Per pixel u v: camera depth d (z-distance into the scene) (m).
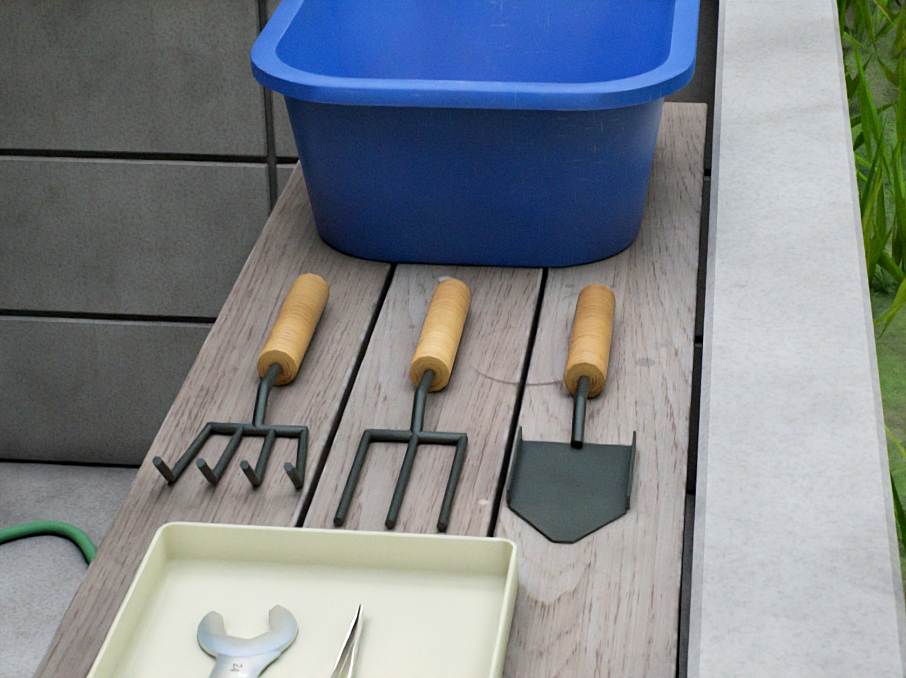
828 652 1.134
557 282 1.610
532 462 1.361
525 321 1.550
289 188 1.787
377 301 1.590
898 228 3.173
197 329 2.584
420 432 1.388
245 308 1.579
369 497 1.329
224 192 2.498
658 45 1.817
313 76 1.563
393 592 1.227
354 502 1.324
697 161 1.825
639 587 1.232
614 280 1.611
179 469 1.354
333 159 1.606
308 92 1.554
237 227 2.516
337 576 1.242
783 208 1.676
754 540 1.236
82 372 2.631
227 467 1.366
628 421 1.412
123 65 2.443
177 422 1.422
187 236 2.530
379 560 1.238
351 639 1.175
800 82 1.936
